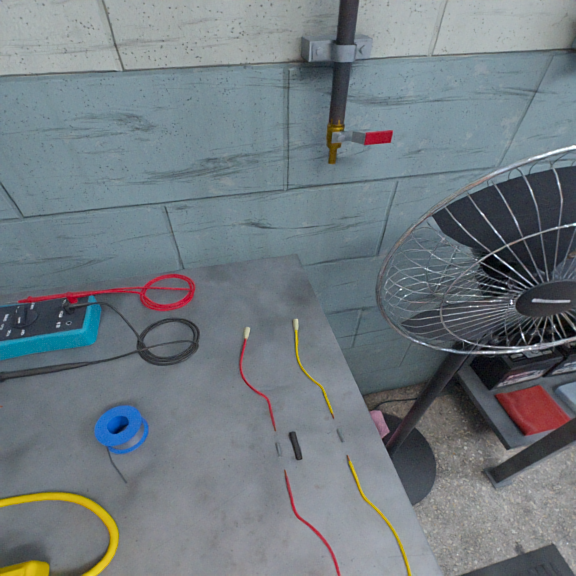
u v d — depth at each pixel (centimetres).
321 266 78.1
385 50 48.4
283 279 61.2
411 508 36.1
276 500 36.6
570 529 107.0
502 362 110.4
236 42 44.0
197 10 40.9
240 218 63.8
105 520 34.7
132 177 53.8
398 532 34.6
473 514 109.8
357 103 53.0
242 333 52.6
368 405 136.2
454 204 41.5
